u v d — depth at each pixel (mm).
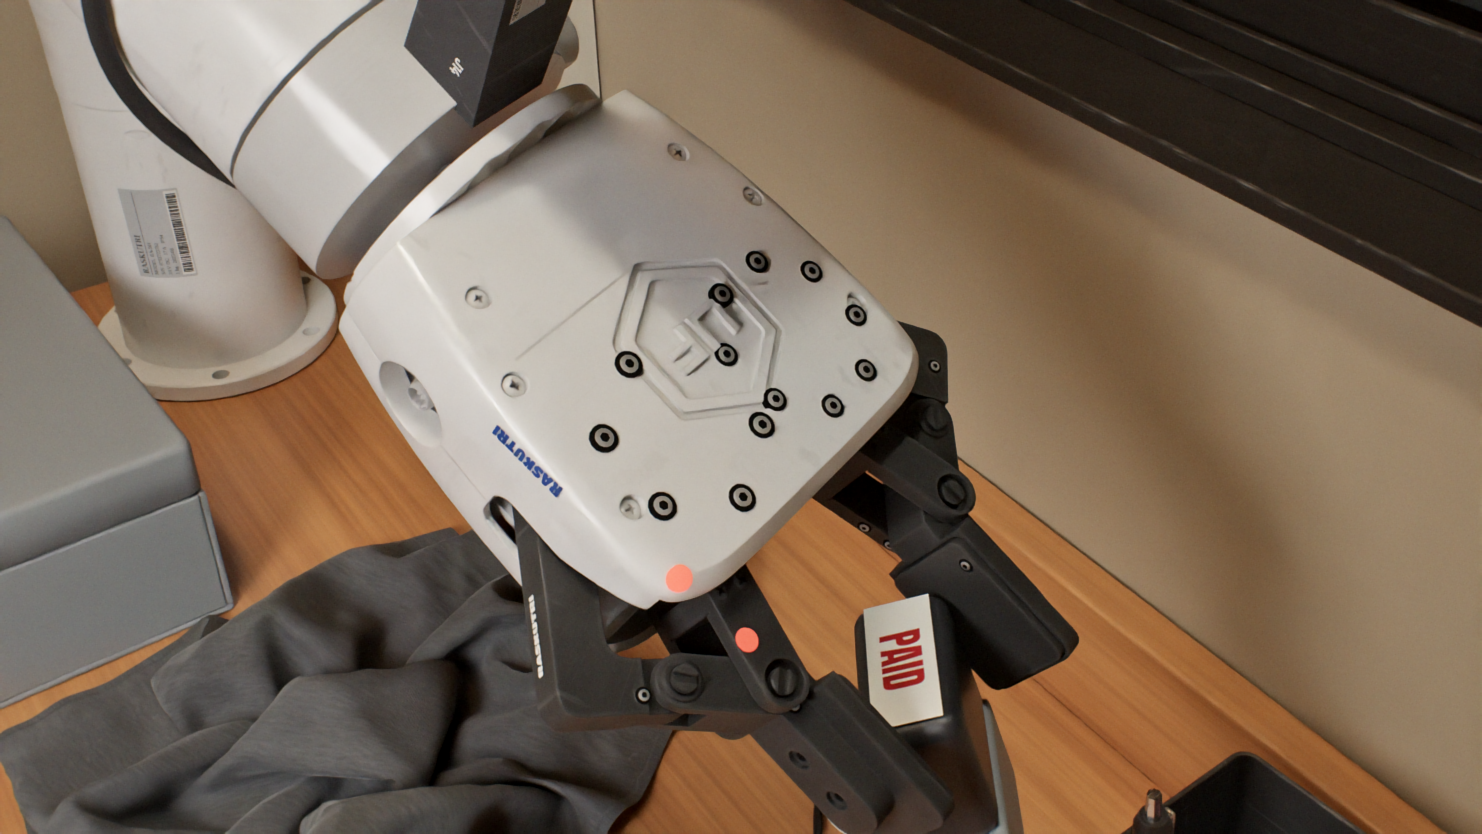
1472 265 471
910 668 387
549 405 347
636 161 384
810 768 367
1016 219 633
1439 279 466
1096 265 603
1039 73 582
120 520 679
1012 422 679
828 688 360
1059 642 395
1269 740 580
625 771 648
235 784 643
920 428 413
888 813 368
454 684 672
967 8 632
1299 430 546
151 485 680
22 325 758
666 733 663
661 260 373
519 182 367
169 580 706
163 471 681
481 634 692
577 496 343
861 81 688
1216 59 568
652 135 391
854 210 725
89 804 605
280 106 358
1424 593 524
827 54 703
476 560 737
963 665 402
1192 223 555
